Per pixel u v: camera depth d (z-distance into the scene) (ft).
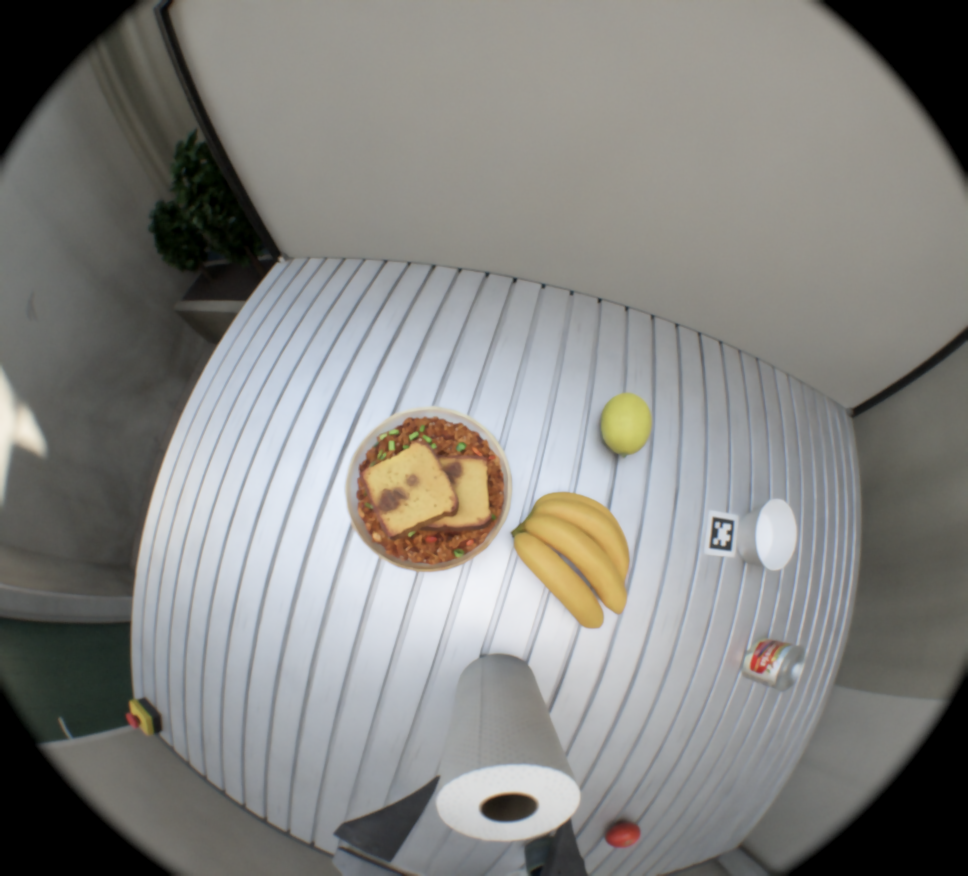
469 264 1.843
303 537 1.304
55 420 1.782
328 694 1.010
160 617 1.049
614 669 1.050
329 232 1.768
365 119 0.964
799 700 0.717
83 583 1.776
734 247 1.065
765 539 1.186
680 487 1.351
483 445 1.296
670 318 1.707
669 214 1.092
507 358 1.627
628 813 0.622
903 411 1.013
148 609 1.053
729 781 0.566
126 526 3.487
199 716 0.808
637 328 1.701
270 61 0.528
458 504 1.008
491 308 1.756
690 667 1.003
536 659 1.096
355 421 1.541
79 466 2.367
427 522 0.974
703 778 0.645
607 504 1.379
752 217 0.867
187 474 1.429
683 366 1.603
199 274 4.359
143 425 3.947
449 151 1.120
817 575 1.061
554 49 0.540
